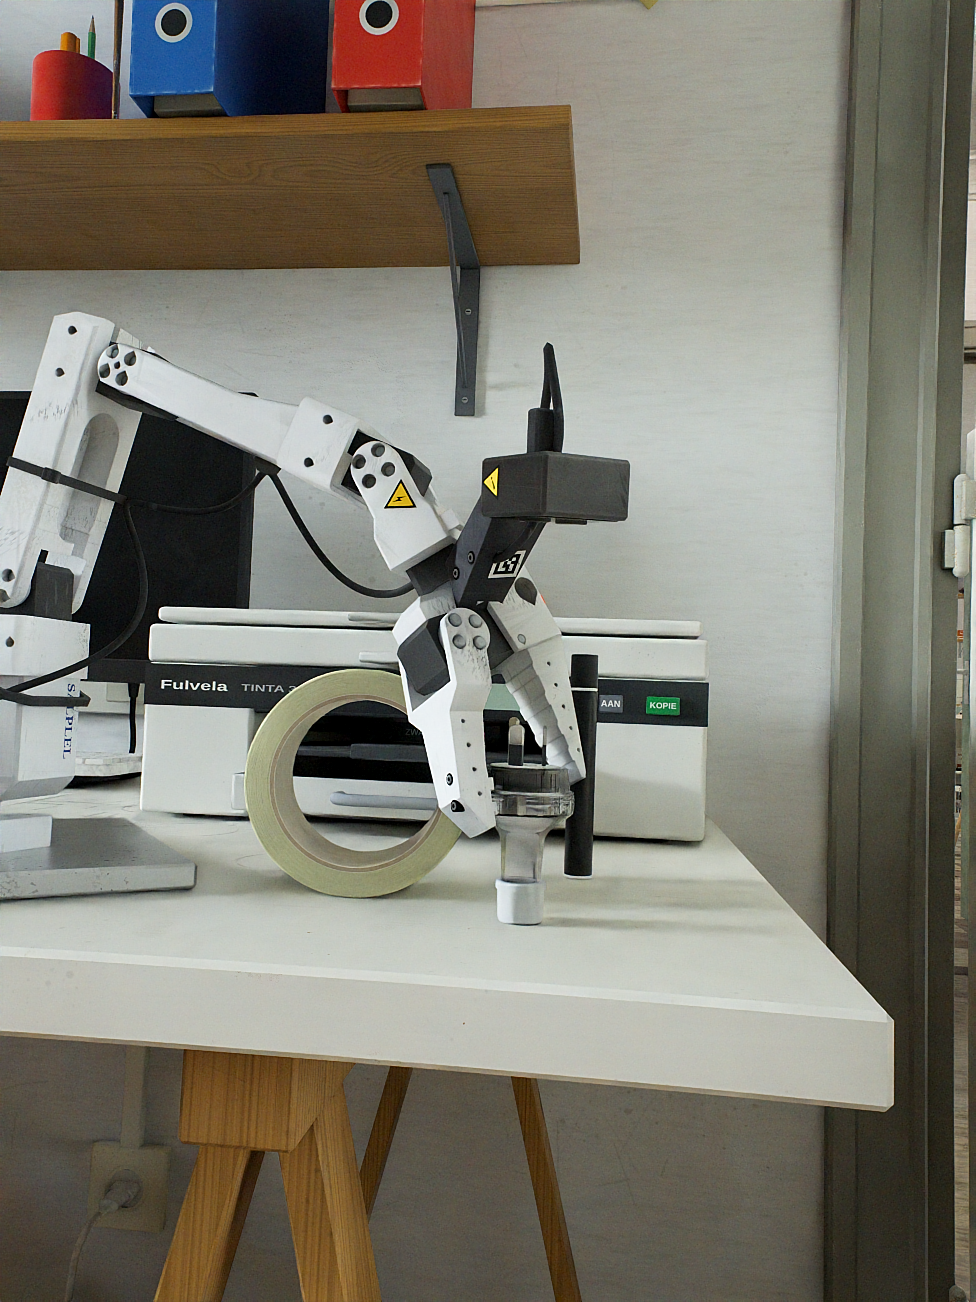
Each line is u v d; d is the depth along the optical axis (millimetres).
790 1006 318
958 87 1056
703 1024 319
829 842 1022
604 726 685
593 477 372
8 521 473
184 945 361
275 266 1133
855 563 1021
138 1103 1093
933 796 1019
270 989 337
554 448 379
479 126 849
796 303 1065
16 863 447
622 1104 1042
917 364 1034
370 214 1004
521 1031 326
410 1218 1063
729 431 1067
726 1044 318
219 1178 397
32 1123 1122
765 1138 1023
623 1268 1034
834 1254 988
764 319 1069
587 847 531
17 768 470
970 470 4381
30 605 482
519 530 412
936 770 1020
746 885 534
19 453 474
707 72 1091
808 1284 1011
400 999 332
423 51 830
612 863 590
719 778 1048
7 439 1006
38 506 470
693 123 1090
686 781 676
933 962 1011
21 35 1196
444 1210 1059
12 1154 1122
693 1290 1024
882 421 1033
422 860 457
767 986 337
